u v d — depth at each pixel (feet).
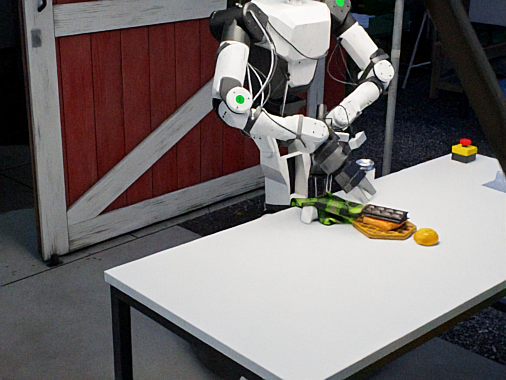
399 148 19.262
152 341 10.894
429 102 23.570
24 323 11.288
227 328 6.270
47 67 12.122
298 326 6.316
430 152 19.053
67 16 12.143
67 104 12.631
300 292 6.849
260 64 8.647
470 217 8.488
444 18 2.941
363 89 9.025
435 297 6.802
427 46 27.194
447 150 19.221
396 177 9.637
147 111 13.829
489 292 6.995
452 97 24.187
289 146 9.467
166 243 13.898
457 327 11.370
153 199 14.360
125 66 13.248
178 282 6.987
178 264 7.321
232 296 6.763
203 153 15.060
